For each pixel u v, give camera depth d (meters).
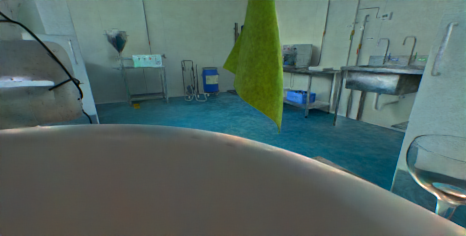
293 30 4.368
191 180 0.114
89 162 0.121
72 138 0.119
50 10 2.389
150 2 4.562
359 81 2.789
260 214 0.094
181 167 0.114
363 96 3.342
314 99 3.815
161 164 0.118
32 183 0.119
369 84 2.689
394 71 2.400
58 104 0.533
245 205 0.099
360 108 3.357
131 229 0.132
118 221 0.131
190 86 5.174
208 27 5.260
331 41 3.665
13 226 0.121
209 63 5.528
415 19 2.682
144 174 0.121
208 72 5.110
